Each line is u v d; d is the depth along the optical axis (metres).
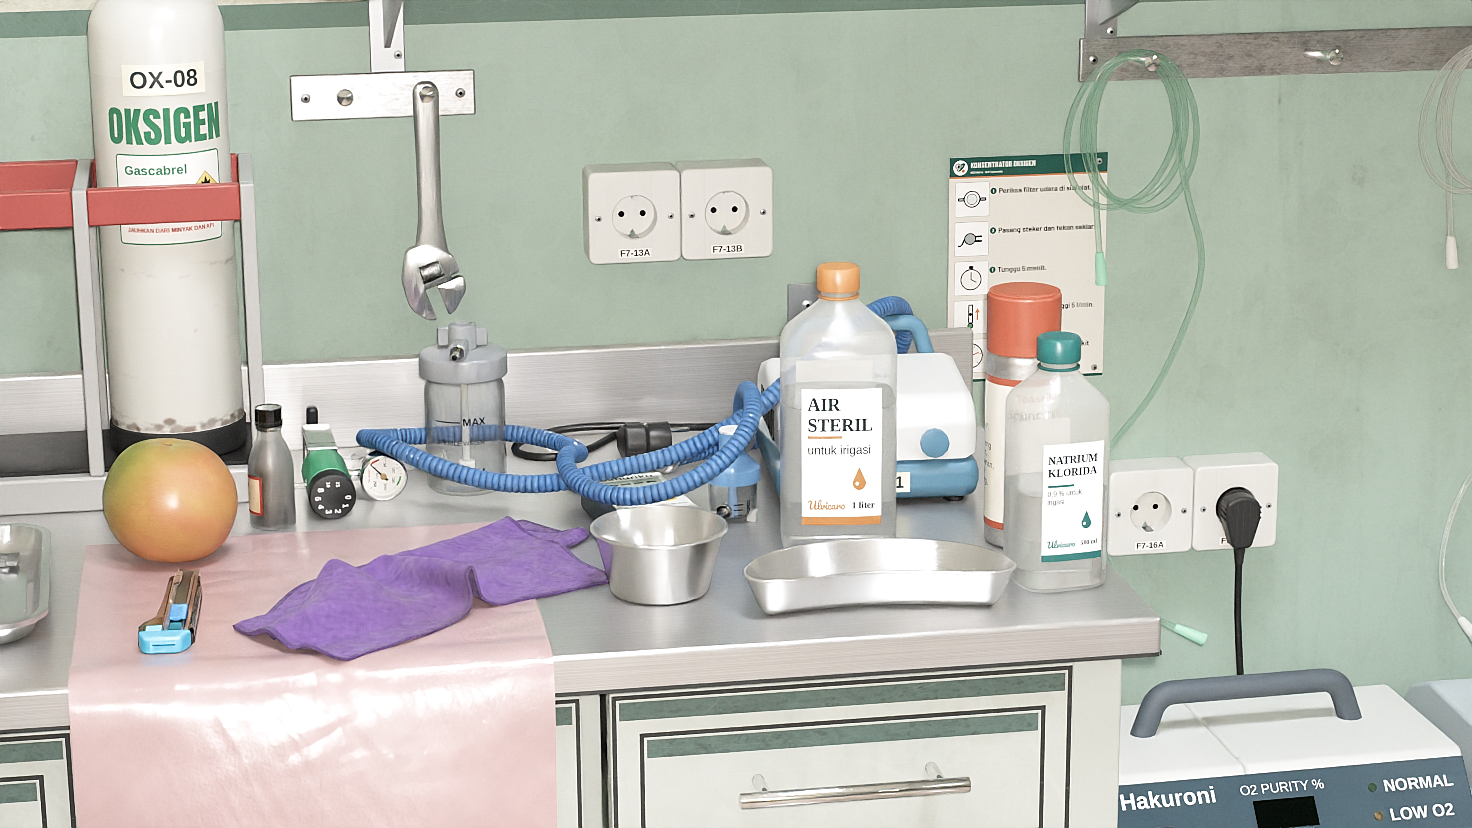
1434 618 2.928
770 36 2.667
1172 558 2.864
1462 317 2.851
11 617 2.232
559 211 2.675
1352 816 2.606
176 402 2.497
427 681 2.126
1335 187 2.795
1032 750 2.241
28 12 2.552
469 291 2.680
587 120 2.658
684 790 2.202
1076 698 2.256
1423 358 2.855
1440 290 2.840
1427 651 2.936
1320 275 2.815
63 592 2.290
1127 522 2.803
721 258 2.671
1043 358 2.248
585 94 2.652
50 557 2.310
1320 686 2.698
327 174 2.631
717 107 2.675
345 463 2.521
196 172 2.457
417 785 2.122
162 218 2.438
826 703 2.203
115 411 2.525
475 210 2.662
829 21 2.673
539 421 2.693
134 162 2.444
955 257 2.745
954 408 2.480
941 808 2.241
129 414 2.509
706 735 2.193
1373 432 2.866
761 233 2.671
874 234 2.731
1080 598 2.260
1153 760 2.625
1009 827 2.254
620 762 2.187
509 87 2.639
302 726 2.107
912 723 2.218
